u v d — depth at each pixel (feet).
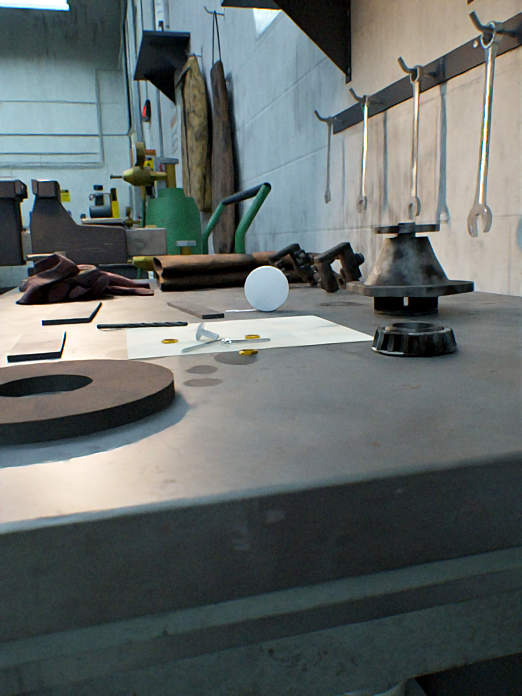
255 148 6.909
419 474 0.714
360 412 0.942
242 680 1.097
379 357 1.361
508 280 2.794
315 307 2.388
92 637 0.795
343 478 0.693
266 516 0.672
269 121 6.288
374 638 1.157
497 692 3.145
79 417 0.871
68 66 28.763
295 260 3.437
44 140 29.015
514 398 0.988
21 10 27.884
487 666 3.214
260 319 2.068
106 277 3.160
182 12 11.061
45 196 3.857
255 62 6.621
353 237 4.454
